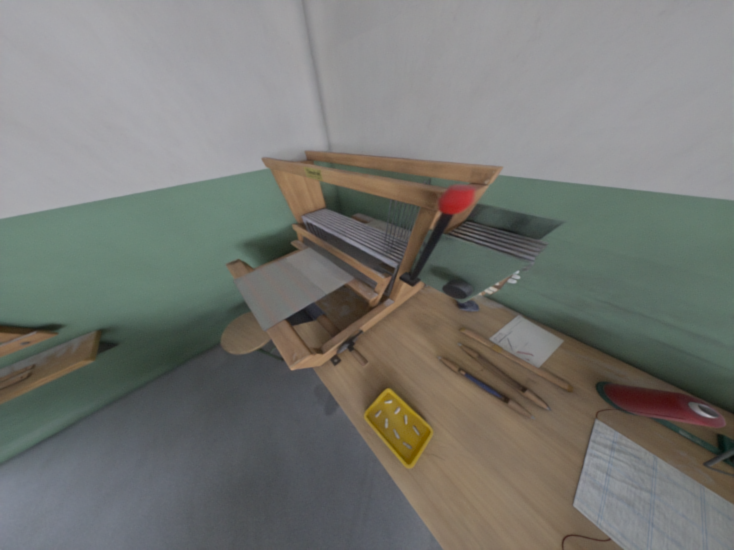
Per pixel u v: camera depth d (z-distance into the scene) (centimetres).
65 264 52.4
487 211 29.4
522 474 36.6
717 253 28.5
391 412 45.4
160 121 44.6
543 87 29.1
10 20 28.7
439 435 41.8
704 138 23.3
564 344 55.6
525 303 60.8
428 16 32.3
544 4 24.5
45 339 58.7
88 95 36.8
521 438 40.6
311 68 54.6
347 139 65.3
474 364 52.9
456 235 28.3
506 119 34.4
